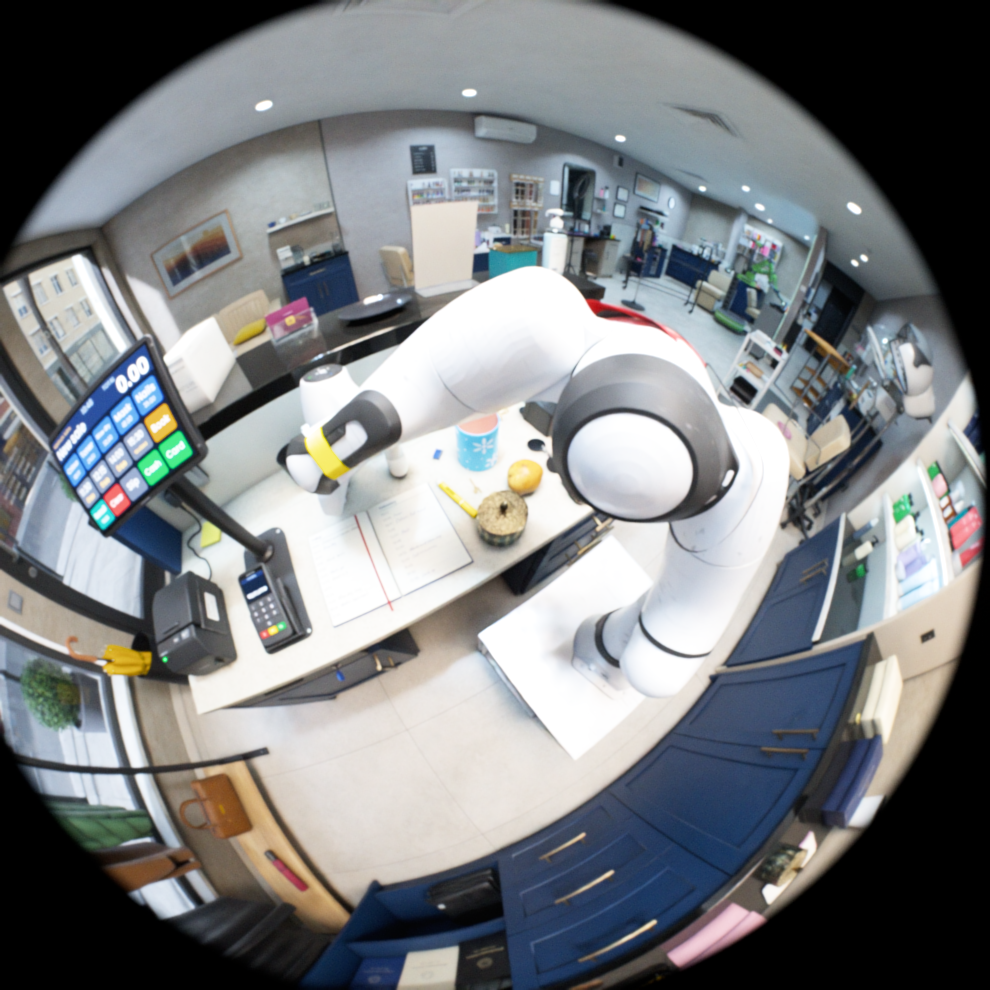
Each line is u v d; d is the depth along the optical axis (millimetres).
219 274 1731
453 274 568
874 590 348
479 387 213
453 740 925
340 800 741
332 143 1209
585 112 963
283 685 478
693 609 226
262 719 921
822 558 680
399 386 240
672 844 240
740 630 1016
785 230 1568
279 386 421
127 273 944
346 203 1888
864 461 815
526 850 522
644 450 117
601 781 761
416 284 556
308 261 2089
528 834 651
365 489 664
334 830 640
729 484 129
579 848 420
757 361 2619
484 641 624
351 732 934
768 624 800
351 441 279
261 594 462
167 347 1859
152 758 441
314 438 300
